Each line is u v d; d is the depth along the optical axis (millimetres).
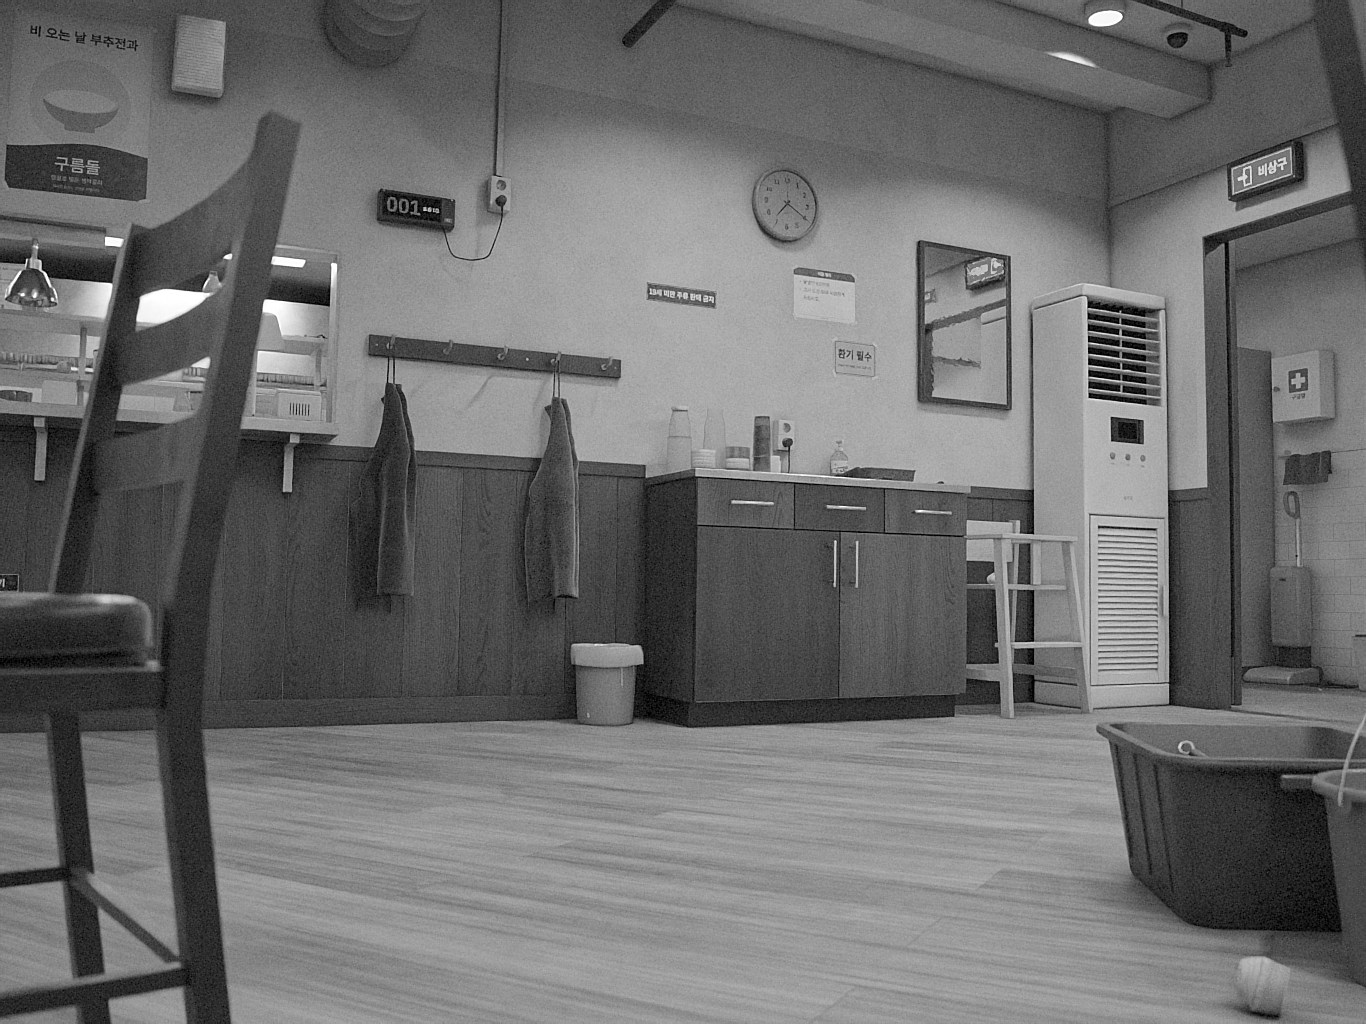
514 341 4351
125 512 3764
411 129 4223
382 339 4125
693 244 4687
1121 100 5148
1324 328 6727
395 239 4181
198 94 3888
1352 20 649
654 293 4603
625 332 4543
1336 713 4863
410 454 4058
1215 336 5133
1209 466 5075
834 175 4990
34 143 3692
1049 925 1700
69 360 8177
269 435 3899
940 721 4458
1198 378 5146
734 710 4235
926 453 5120
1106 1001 1375
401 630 4125
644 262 4592
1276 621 6701
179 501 3836
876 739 3885
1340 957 1536
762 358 4795
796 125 4922
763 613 4236
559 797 2713
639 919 1712
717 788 2875
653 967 1492
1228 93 5040
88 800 2523
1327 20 663
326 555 4029
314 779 2887
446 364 4238
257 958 1486
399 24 3861
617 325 4530
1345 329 6604
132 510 3773
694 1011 1335
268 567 3945
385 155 4179
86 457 1201
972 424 5236
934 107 5238
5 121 3659
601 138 4540
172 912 1682
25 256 7716
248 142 3979
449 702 4179
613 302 4528
